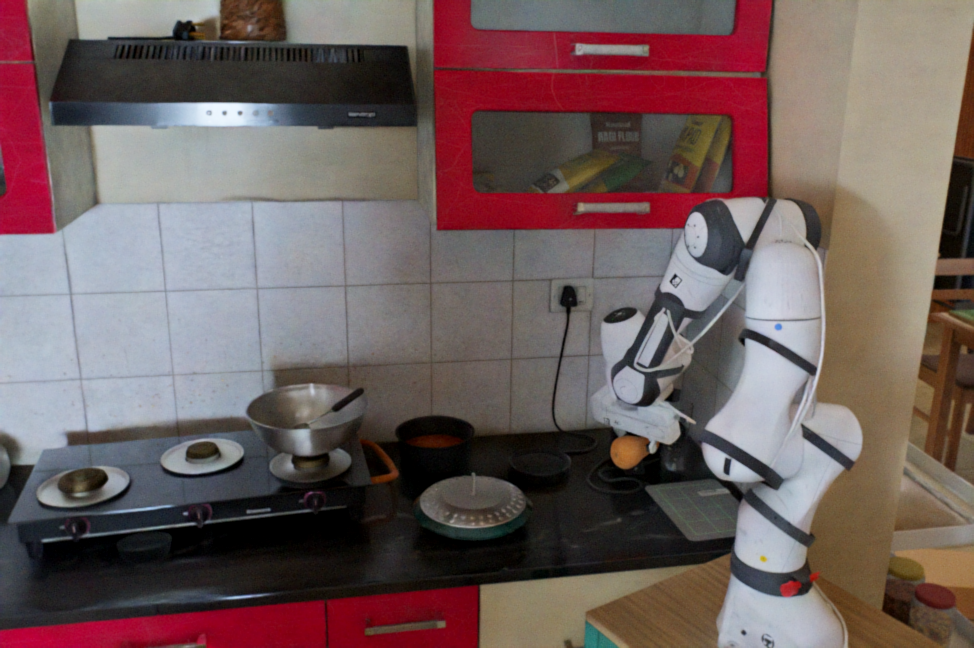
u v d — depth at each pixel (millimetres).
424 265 2145
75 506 1725
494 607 1746
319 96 1561
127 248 2004
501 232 2158
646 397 1662
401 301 2159
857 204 1641
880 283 1696
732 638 1446
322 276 2105
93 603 1585
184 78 1553
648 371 1524
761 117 1822
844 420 1375
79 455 1940
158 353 2082
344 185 2061
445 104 1708
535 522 1884
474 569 1711
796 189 1761
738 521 1432
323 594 1644
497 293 2199
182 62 1586
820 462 1356
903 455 1818
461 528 1751
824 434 1353
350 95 1574
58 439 2094
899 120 1610
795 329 1317
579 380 2308
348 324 2150
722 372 2117
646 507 1954
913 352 1754
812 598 1406
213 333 2094
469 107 1717
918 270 1704
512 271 2191
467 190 1722
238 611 1643
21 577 1657
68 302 2012
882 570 1892
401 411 2238
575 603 1779
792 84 1761
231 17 1783
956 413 3970
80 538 1790
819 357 1345
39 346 2027
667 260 2261
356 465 1919
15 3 1539
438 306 2180
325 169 2043
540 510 1933
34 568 1686
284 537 1808
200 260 2042
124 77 1535
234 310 2088
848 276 1679
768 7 1792
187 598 1605
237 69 1590
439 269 2154
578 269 2222
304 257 2085
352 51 1982
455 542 1802
